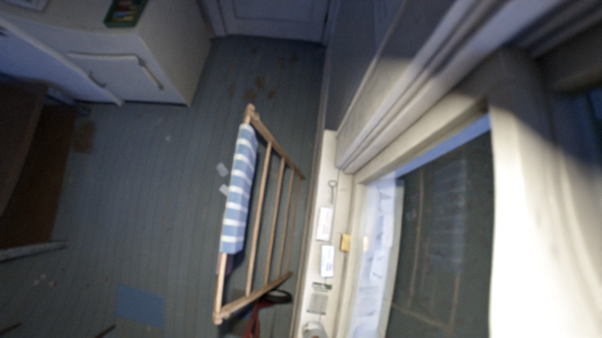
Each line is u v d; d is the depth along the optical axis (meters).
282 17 1.796
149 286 1.548
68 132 1.612
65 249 1.557
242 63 1.976
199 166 1.770
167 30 1.237
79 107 1.680
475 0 0.179
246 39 2.036
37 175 1.522
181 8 1.310
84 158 1.733
